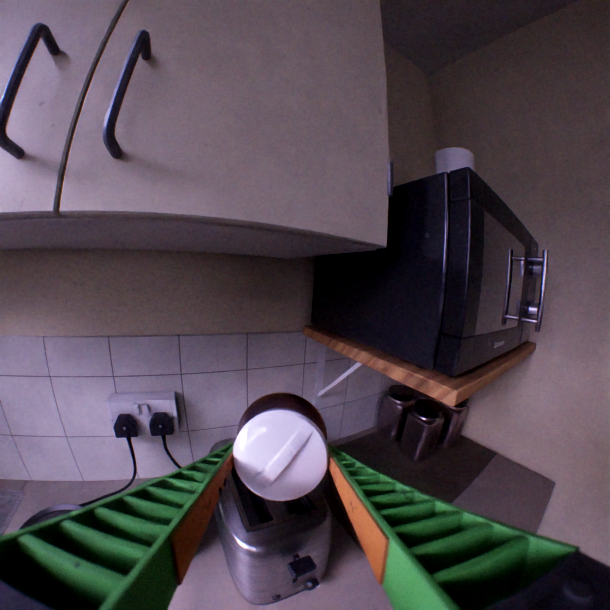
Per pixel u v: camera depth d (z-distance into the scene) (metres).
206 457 0.088
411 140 0.708
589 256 0.375
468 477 0.489
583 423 0.366
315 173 0.226
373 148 0.257
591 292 0.377
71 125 0.111
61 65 0.087
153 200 0.161
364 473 0.084
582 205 0.372
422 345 0.287
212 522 0.363
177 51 0.134
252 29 0.158
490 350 0.301
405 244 0.309
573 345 0.420
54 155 0.110
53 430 0.319
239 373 0.523
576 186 0.376
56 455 0.321
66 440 0.335
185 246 0.364
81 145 0.120
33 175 0.104
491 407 0.629
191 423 0.480
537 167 0.464
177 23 0.123
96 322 0.374
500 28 0.372
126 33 0.105
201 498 0.054
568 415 0.408
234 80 0.167
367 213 0.265
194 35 0.135
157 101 0.141
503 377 0.605
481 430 0.649
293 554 0.214
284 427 0.103
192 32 0.133
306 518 0.252
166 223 0.190
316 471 0.097
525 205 0.522
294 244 0.314
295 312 0.589
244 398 0.537
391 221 0.330
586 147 0.323
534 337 0.524
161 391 0.437
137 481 0.415
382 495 0.060
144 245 0.338
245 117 0.182
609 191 0.300
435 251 0.267
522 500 0.366
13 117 0.080
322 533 0.238
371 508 0.052
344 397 0.688
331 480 0.524
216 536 0.332
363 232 0.266
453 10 0.375
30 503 0.232
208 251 0.444
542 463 0.443
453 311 0.248
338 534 0.365
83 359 0.353
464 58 0.557
